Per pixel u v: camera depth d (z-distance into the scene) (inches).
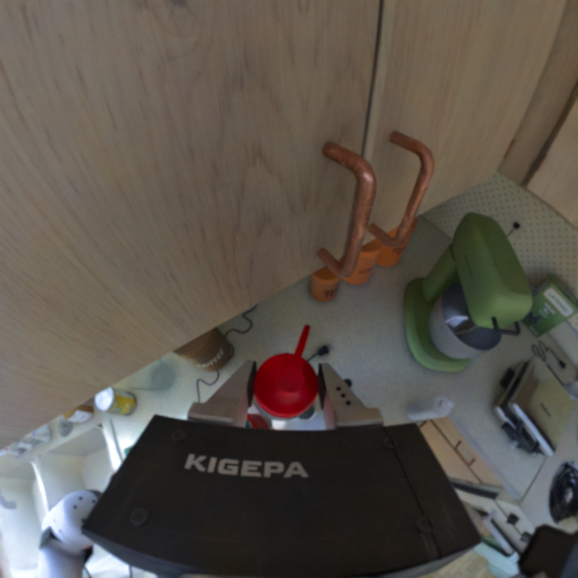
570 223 11.43
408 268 31.62
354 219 4.86
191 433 3.28
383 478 2.62
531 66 5.47
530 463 14.76
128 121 2.16
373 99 4.03
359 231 5.01
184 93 2.33
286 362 6.48
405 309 26.86
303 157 4.37
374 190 4.14
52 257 2.59
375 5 2.23
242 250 5.39
